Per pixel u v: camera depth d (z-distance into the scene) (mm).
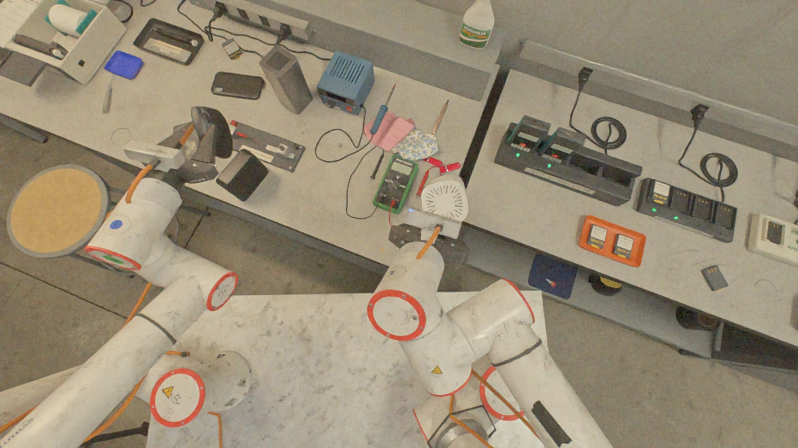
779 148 1047
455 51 989
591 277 1648
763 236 958
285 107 1099
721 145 1068
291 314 1000
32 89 1114
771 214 1011
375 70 1136
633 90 1014
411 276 465
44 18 1079
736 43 823
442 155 1058
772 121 954
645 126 1085
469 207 1015
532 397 462
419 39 999
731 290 955
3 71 1021
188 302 601
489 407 747
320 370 962
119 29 1147
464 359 483
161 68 1136
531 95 1113
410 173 1008
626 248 968
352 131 1078
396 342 981
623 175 981
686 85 972
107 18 1101
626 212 1012
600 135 1076
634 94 1064
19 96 1107
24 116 1089
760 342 1520
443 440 698
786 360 1277
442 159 1054
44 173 1299
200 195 1761
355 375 959
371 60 1115
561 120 1089
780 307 943
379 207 1001
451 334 485
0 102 1102
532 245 986
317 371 961
